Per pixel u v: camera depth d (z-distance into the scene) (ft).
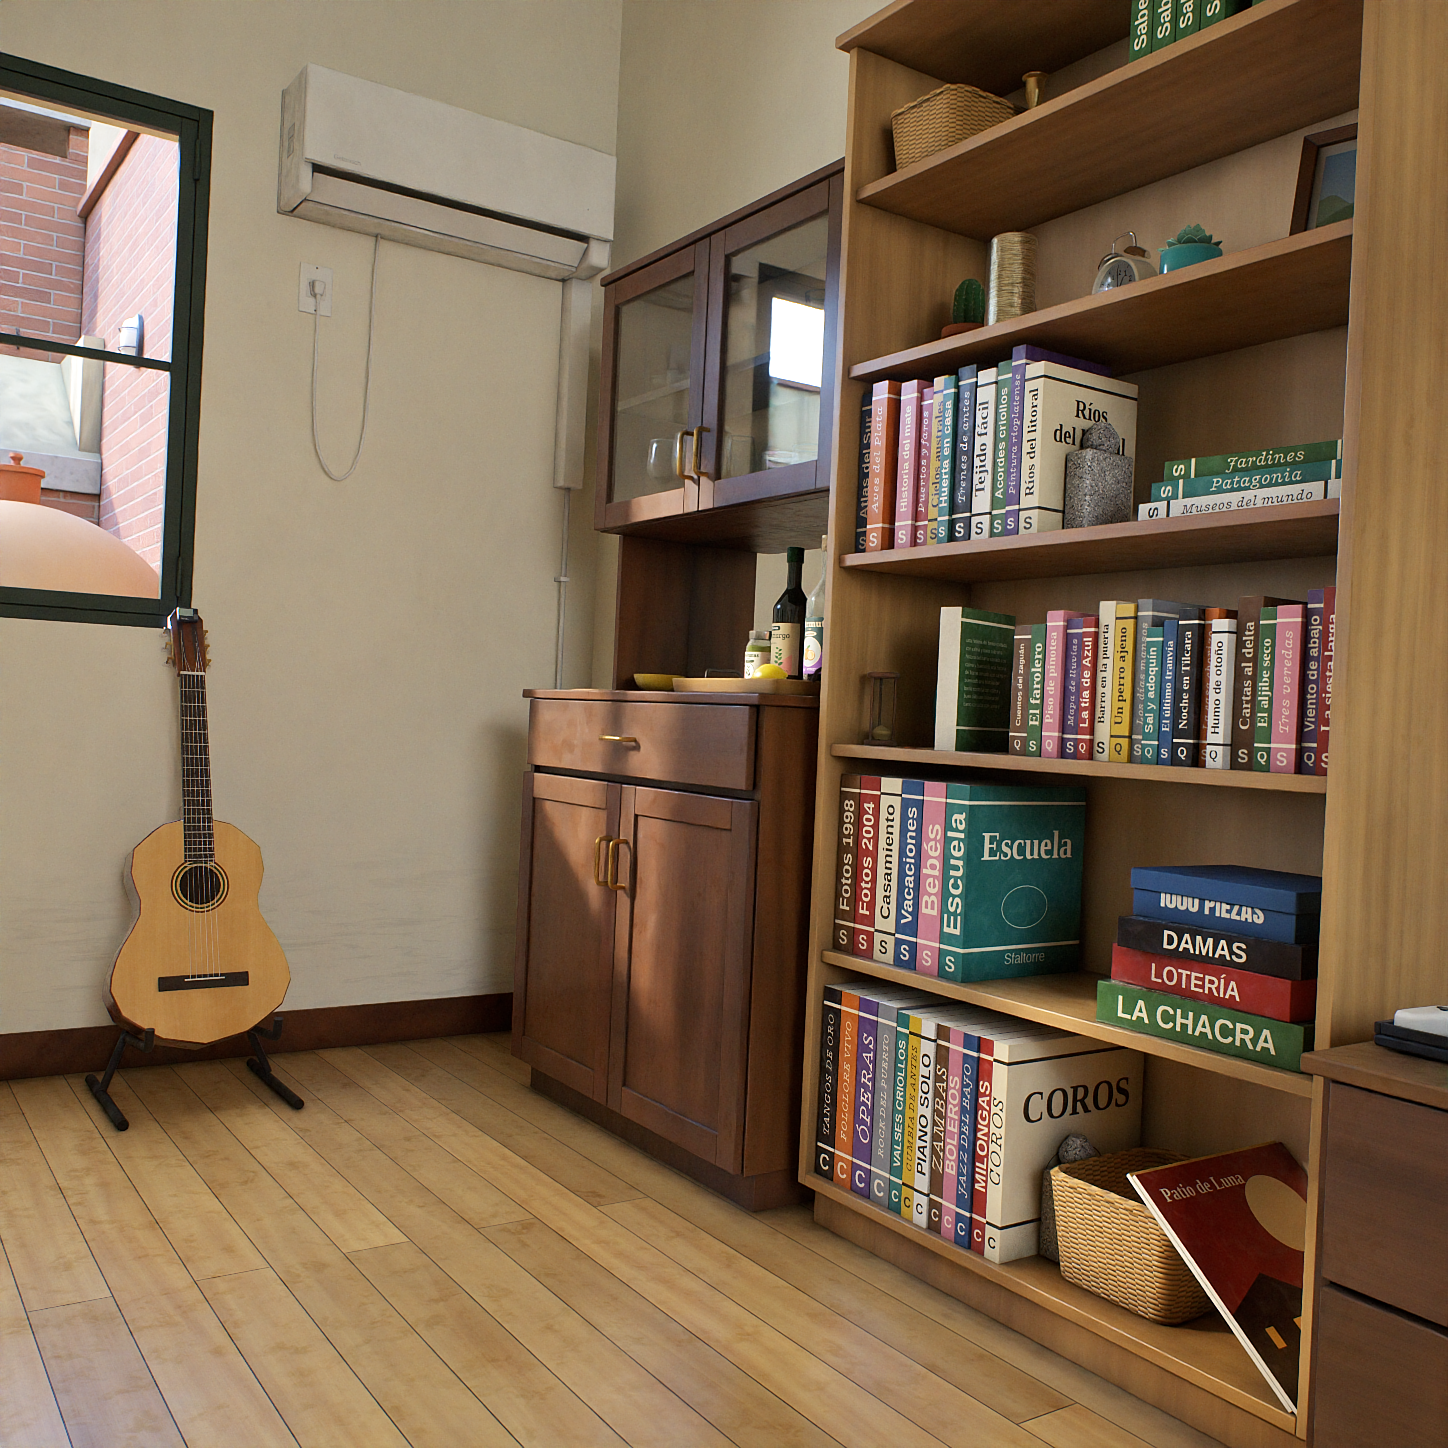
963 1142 6.624
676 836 8.302
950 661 6.989
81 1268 6.599
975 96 7.157
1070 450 6.614
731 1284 6.759
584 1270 6.847
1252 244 6.633
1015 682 6.541
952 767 8.112
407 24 11.130
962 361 7.121
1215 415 6.774
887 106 7.687
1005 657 7.309
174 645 10.009
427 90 11.240
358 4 10.900
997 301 6.741
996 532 6.727
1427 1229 4.219
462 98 11.413
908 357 7.161
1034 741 6.412
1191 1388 5.571
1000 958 6.931
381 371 11.091
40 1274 6.511
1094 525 6.487
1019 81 7.880
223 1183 7.834
